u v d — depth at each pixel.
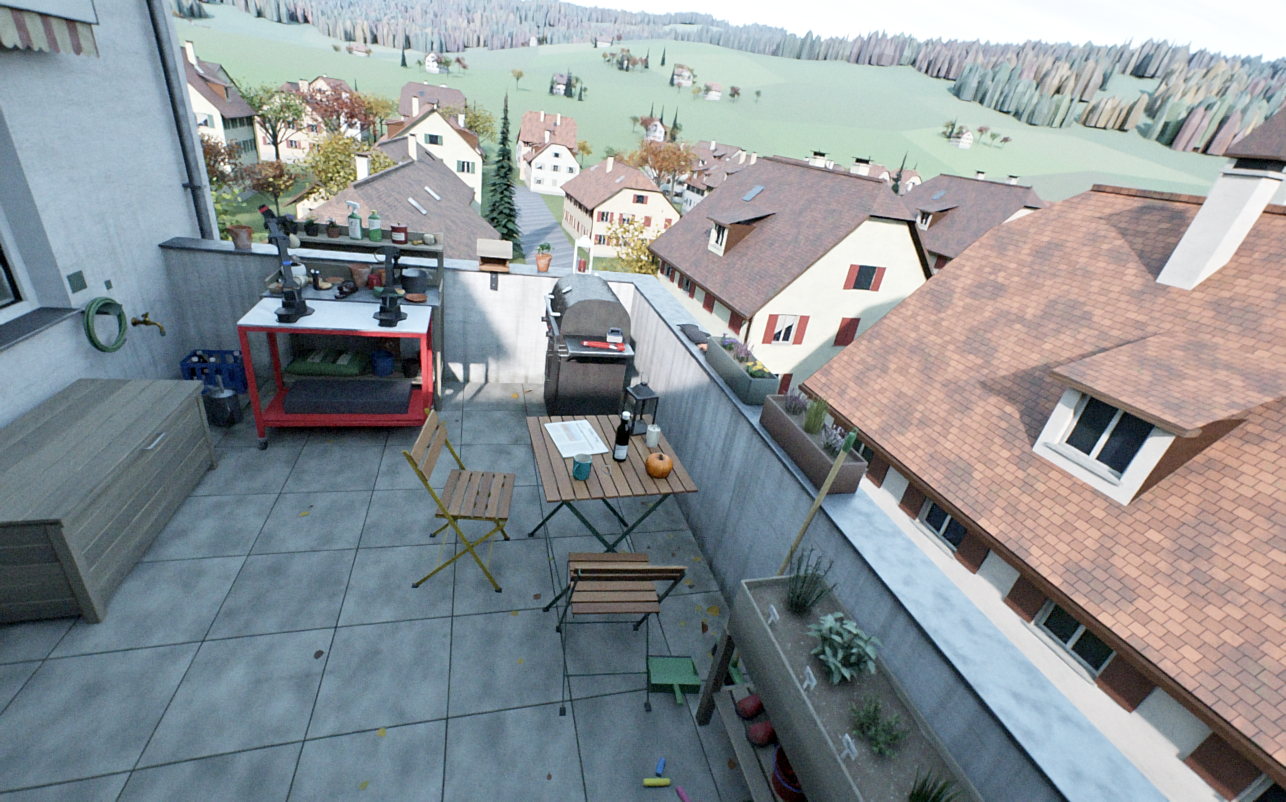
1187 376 9.169
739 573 2.739
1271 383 8.738
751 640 1.839
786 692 1.627
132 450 2.407
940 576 1.793
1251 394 8.580
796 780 1.874
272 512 2.964
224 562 2.623
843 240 21.810
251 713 2.035
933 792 1.384
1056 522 9.525
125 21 3.322
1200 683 7.420
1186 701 7.365
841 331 23.963
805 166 26.360
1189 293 10.710
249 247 3.860
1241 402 8.455
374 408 3.578
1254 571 7.800
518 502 3.359
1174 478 8.974
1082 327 11.511
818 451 2.149
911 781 1.401
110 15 3.193
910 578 1.762
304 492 3.148
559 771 2.012
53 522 2.014
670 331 3.769
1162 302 10.893
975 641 1.561
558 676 2.355
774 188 26.886
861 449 14.354
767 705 1.731
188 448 2.913
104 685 2.057
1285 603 7.450
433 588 2.674
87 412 2.601
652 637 2.612
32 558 2.078
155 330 3.617
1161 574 8.319
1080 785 1.230
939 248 45.949
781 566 2.192
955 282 14.336
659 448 2.752
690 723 2.253
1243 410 8.299
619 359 3.757
